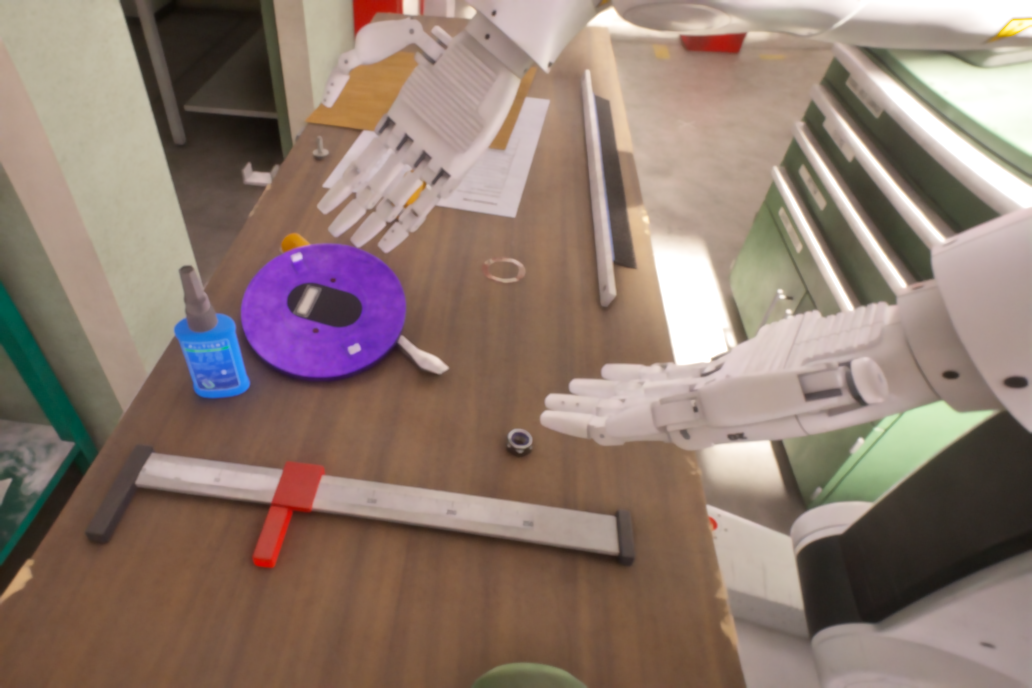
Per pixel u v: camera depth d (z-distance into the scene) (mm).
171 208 1371
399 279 563
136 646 334
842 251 1463
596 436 340
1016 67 1305
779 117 3188
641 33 4082
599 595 357
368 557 371
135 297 1270
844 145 1516
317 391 464
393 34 452
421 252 594
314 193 668
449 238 611
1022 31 454
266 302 499
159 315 1371
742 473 1634
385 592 356
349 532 382
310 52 2194
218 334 417
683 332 2022
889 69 1417
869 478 1378
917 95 1316
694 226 2466
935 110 1262
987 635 636
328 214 639
